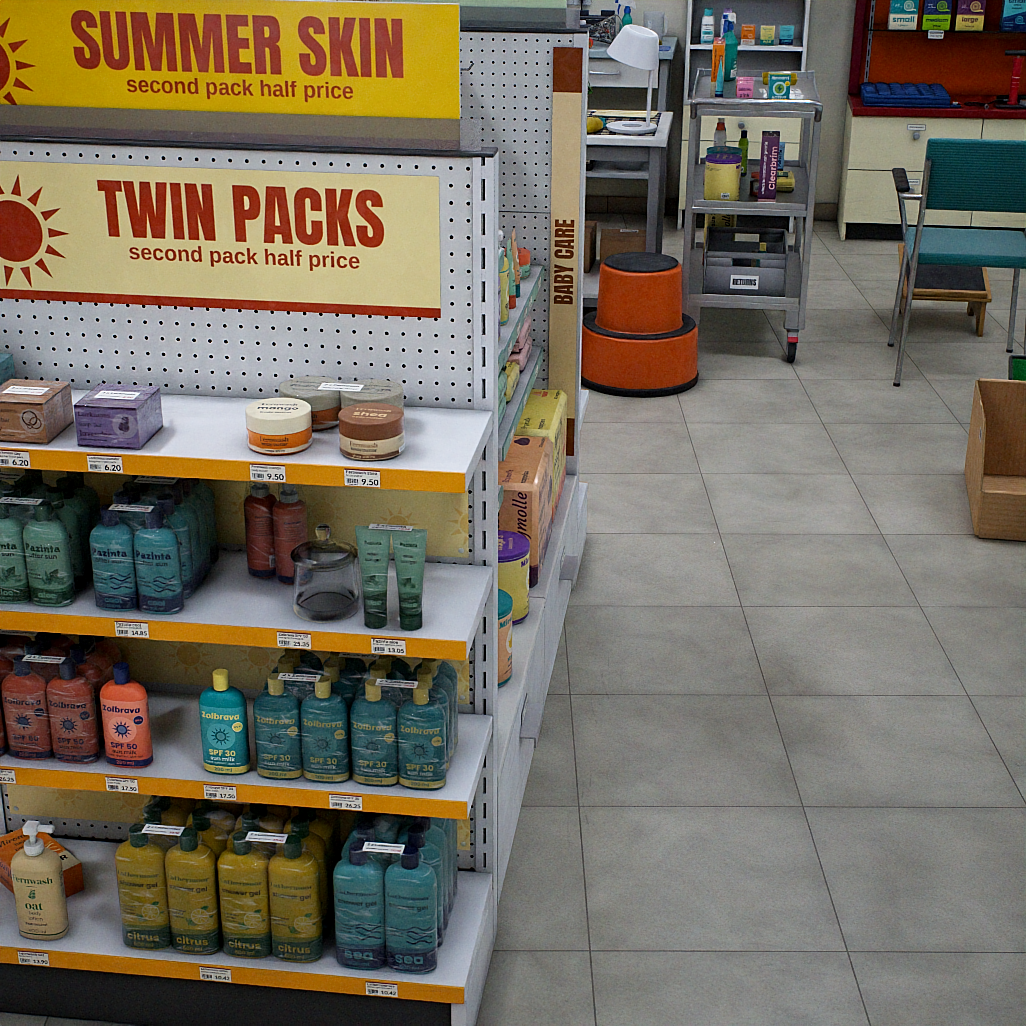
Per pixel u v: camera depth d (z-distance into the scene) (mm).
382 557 2320
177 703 2693
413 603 2333
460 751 2558
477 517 2527
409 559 2314
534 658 3258
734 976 2785
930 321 6428
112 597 2392
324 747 2445
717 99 5521
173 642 2693
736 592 4164
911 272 5588
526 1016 2688
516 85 3701
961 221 7529
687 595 4146
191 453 2281
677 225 7929
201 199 2392
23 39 2348
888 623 4009
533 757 3426
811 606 4093
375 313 2424
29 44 2349
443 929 2631
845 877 3046
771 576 4254
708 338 6205
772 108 5589
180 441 2325
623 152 5939
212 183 2380
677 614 4047
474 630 2393
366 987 2533
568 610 4063
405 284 2400
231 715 2448
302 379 2408
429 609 2415
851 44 7712
